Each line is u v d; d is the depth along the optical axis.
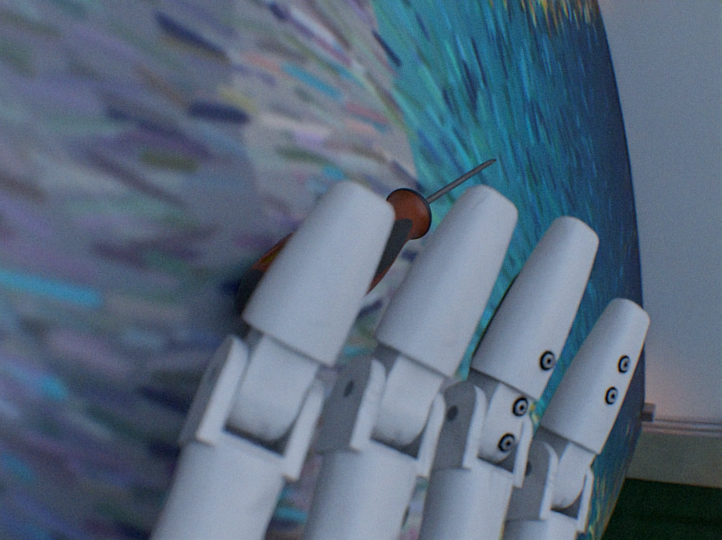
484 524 0.079
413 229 0.174
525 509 0.089
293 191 0.161
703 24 0.425
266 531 0.153
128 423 0.120
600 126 0.443
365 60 0.186
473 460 0.082
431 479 0.086
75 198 0.109
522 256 0.295
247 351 0.070
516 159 0.289
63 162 0.106
